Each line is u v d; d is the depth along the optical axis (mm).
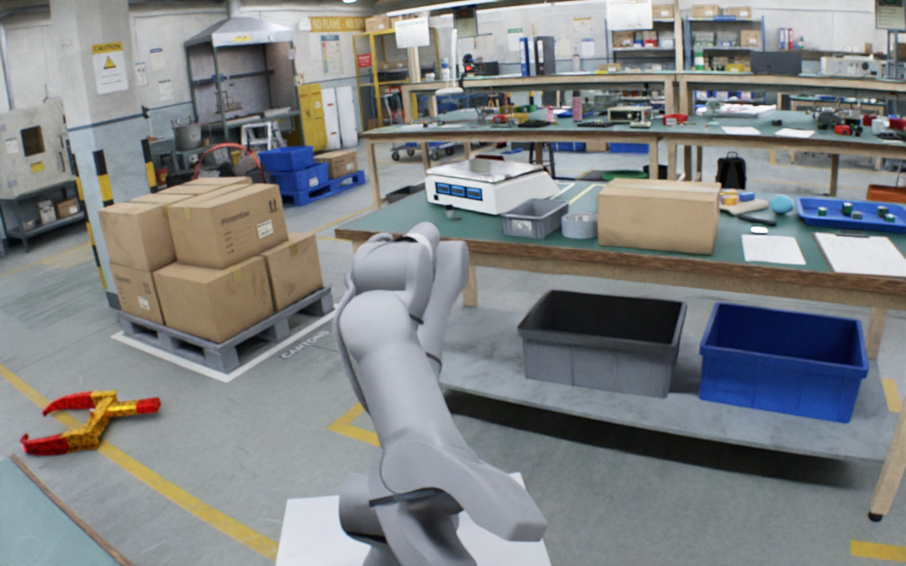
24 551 555
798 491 1487
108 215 2715
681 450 1770
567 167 6452
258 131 8131
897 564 1136
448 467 409
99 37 2841
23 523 603
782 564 1250
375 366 497
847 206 1535
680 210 1348
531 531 398
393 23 10203
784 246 1353
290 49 8230
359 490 563
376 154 8674
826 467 1556
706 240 1339
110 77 2950
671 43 8210
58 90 5846
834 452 1366
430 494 415
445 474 408
